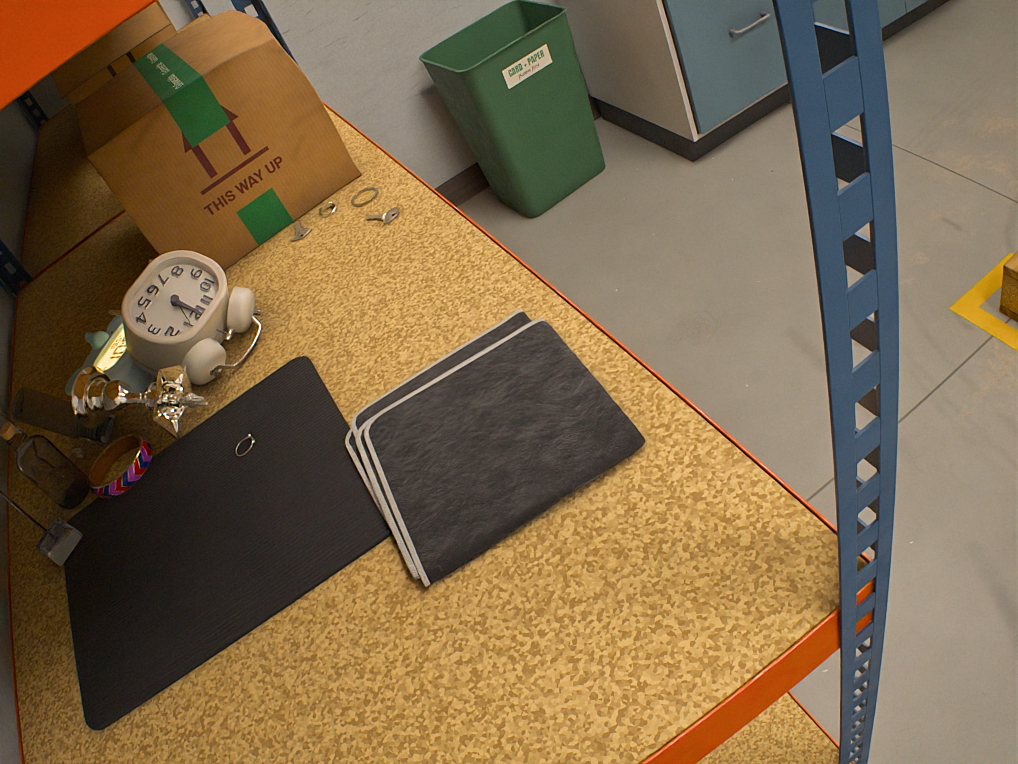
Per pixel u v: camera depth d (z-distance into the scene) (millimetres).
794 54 178
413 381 620
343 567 524
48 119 1915
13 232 1303
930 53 2376
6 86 109
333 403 638
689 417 506
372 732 434
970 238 1794
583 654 423
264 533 568
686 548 444
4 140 1560
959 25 2436
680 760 391
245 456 635
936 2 2540
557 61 2225
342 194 886
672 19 2016
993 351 1564
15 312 1060
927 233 1859
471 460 538
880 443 303
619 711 394
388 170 885
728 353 1846
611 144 2635
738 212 2170
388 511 531
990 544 1302
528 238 2436
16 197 1434
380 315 701
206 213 827
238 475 622
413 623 476
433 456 553
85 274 1038
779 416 1675
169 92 760
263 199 853
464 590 479
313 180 874
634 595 437
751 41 2173
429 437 567
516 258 683
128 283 955
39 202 1394
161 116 750
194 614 539
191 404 670
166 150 770
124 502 654
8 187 1414
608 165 2554
